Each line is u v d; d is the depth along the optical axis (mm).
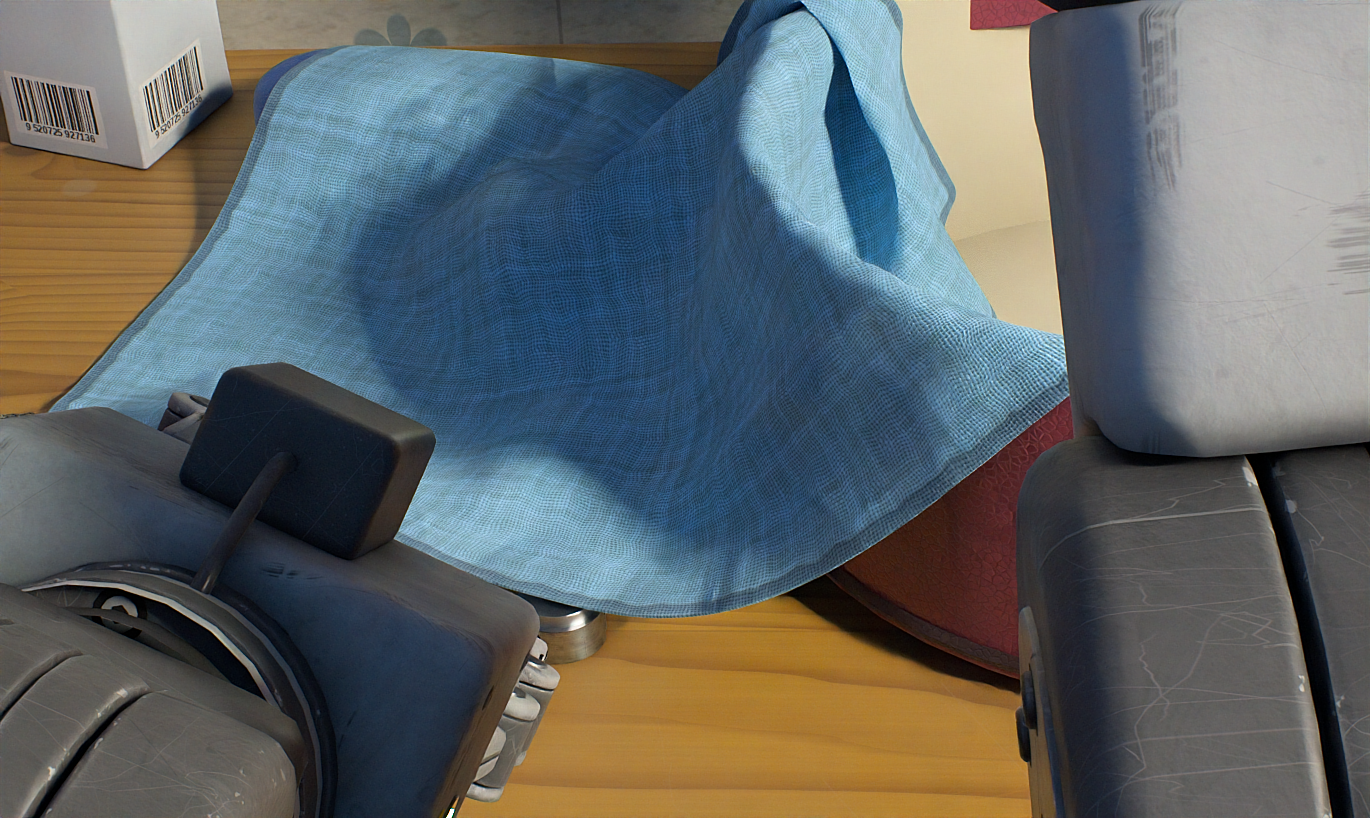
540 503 699
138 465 391
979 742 637
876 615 680
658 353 738
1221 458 259
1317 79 247
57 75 893
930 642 656
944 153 797
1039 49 278
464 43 996
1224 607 240
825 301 614
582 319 753
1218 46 248
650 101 848
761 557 645
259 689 354
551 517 696
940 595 644
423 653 373
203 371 793
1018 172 814
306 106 864
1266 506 259
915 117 779
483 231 769
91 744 281
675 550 675
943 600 645
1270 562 243
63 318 825
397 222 844
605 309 751
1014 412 584
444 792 381
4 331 821
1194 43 248
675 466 701
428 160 844
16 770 270
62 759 274
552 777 635
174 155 912
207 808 274
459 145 843
